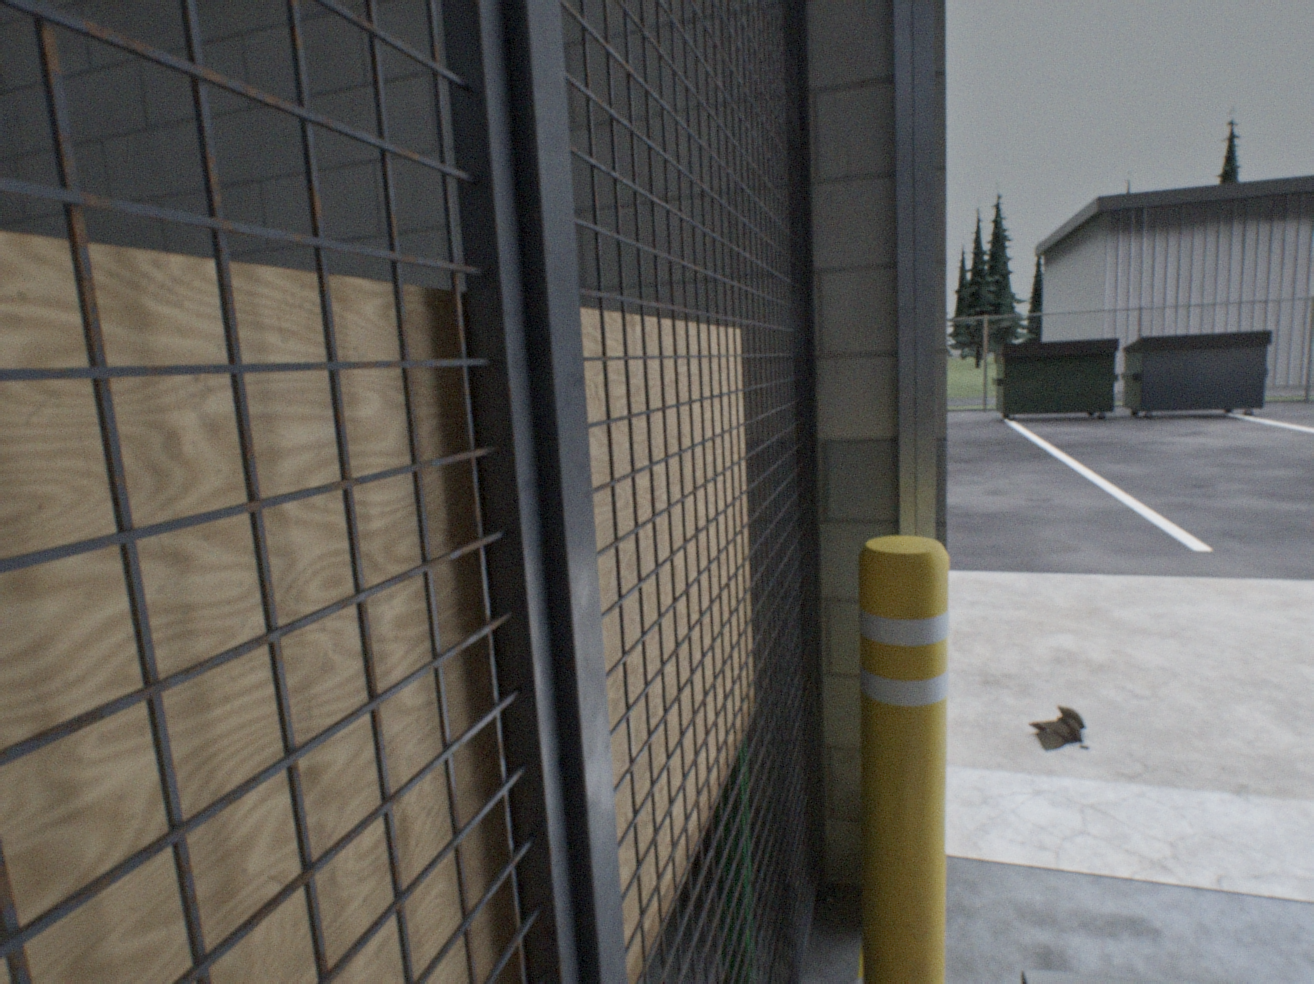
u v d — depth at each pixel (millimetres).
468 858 454
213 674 286
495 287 428
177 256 273
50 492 231
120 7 2277
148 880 261
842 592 1917
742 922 1115
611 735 608
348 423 358
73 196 214
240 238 2286
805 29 1683
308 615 301
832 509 1889
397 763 391
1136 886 1985
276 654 288
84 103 2379
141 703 259
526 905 494
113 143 2371
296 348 327
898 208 1638
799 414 1788
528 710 468
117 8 2281
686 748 907
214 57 2207
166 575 268
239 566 298
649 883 774
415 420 371
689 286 1904
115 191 2400
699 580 885
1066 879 2027
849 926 1905
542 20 448
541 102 446
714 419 1046
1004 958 1775
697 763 871
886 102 1702
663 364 754
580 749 501
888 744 1452
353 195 2144
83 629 240
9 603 220
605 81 1880
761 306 1860
